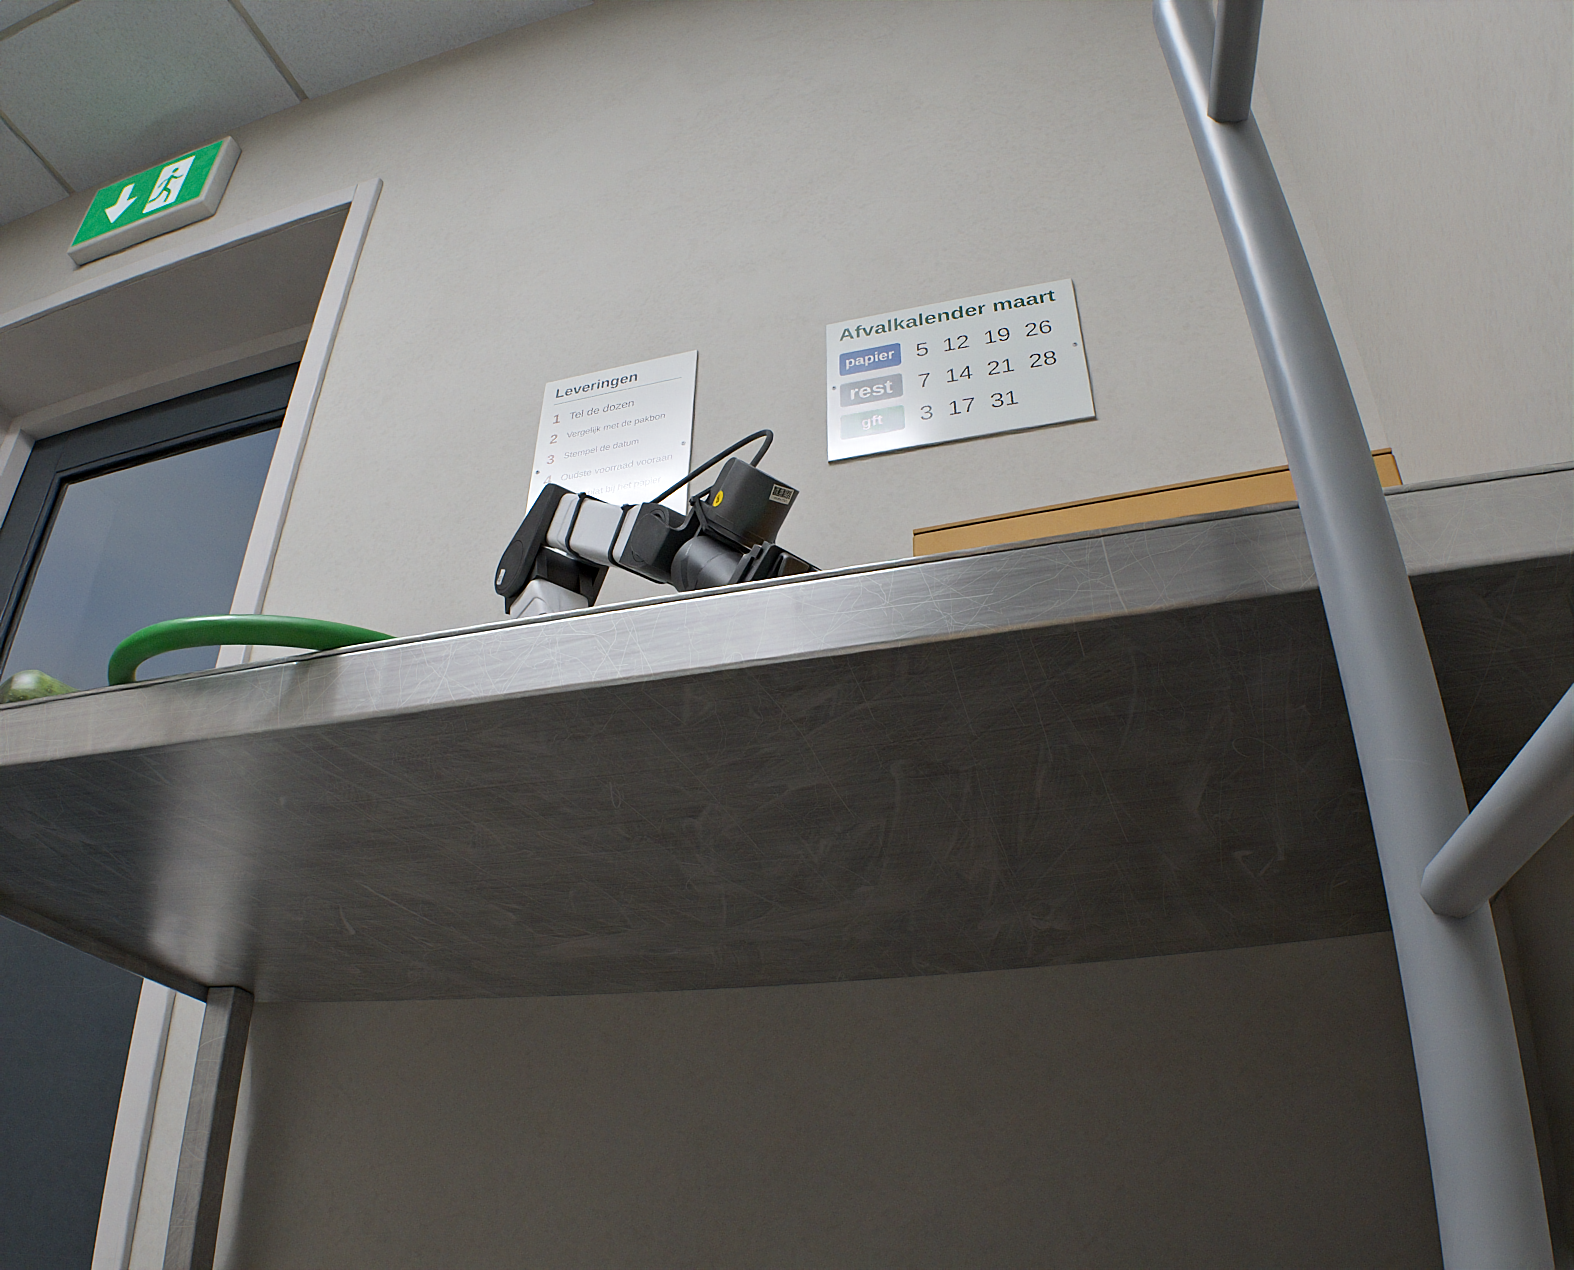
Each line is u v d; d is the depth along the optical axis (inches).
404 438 65.44
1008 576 21.50
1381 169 39.88
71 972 68.64
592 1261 41.51
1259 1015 38.56
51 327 88.14
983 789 28.33
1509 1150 9.57
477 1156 44.76
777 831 30.88
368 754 27.70
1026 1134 39.19
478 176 75.64
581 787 28.87
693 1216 41.26
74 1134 63.05
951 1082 40.81
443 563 59.95
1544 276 26.93
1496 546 18.78
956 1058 41.16
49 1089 65.07
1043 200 59.10
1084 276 55.91
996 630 21.11
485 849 32.72
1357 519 12.89
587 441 60.49
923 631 21.52
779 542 54.04
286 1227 45.62
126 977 67.12
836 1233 39.52
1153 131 59.17
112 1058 64.71
